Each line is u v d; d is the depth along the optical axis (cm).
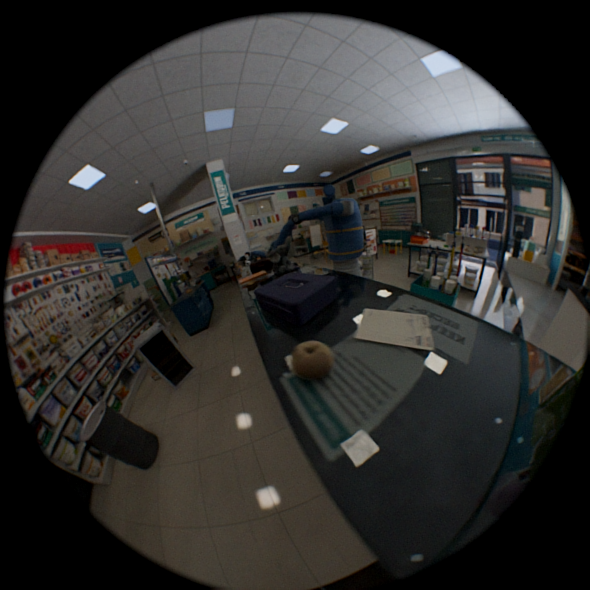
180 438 86.2
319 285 49.6
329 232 134.4
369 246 187.2
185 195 364.9
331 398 24.9
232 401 126.1
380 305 47.0
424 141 196.9
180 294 276.7
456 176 197.8
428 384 19.8
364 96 93.6
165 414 110.1
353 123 189.3
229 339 229.5
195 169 251.7
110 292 266.6
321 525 27.8
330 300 54.1
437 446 10.4
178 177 244.7
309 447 17.6
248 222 621.3
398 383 22.8
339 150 338.3
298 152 335.2
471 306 134.5
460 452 7.4
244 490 51.7
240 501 43.7
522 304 74.9
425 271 135.5
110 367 112.0
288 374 32.6
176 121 79.1
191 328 264.3
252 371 159.5
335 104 127.3
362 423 18.9
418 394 19.2
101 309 215.7
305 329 46.5
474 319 25.8
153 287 506.2
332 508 37.1
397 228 517.6
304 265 121.7
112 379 104.4
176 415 110.4
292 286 59.0
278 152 314.0
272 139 239.8
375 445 15.0
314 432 19.8
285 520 32.7
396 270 312.6
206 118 105.1
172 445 77.7
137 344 109.6
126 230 307.9
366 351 32.5
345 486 10.9
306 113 156.3
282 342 43.5
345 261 138.8
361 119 169.5
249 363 172.2
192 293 248.9
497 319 92.9
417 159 270.2
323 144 298.7
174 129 93.2
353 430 18.4
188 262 542.9
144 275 465.9
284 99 109.9
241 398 128.4
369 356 30.9
